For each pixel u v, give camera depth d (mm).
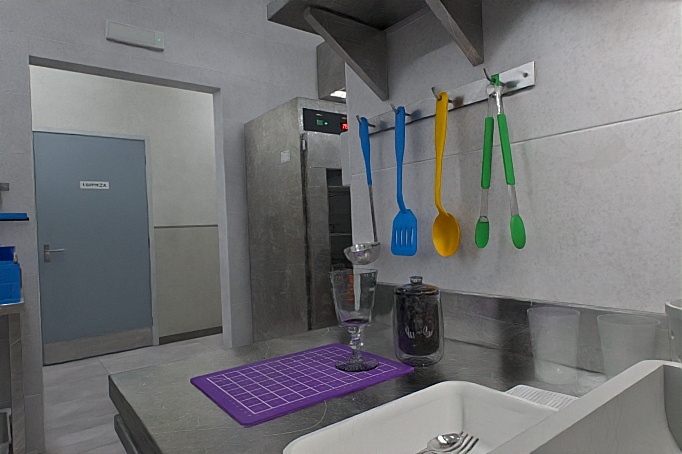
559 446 277
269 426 523
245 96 3019
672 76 589
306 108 2413
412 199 979
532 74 736
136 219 4273
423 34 937
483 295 812
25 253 2242
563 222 712
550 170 726
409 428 438
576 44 686
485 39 816
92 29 2455
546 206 734
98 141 4088
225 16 2943
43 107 3833
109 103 4153
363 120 1028
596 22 662
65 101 3935
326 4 894
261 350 856
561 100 708
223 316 3010
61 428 2544
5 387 2180
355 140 1134
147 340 4306
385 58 1016
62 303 3883
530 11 744
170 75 2711
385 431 419
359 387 633
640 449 353
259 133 2761
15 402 1674
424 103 929
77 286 3956
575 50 688
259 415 549
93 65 2453
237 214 2960
